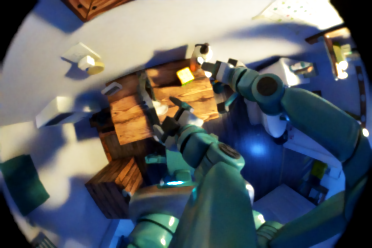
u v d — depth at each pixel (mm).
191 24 244
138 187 1091
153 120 499
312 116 95
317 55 360
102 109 942
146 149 1286
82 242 327
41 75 140
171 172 1068
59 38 96
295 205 997
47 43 79
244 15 197
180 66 491
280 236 120
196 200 86
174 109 516
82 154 786
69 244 215
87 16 90
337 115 58
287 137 1252
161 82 494
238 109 1321
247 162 1438
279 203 1248
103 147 1152
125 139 513
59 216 293
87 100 556
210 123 1311
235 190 95
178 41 329
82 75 299
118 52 282
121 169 920
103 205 722
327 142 74
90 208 621
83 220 477
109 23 151
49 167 388
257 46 413
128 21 171
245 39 349
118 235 1477
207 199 77
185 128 229
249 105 1270
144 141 1272
